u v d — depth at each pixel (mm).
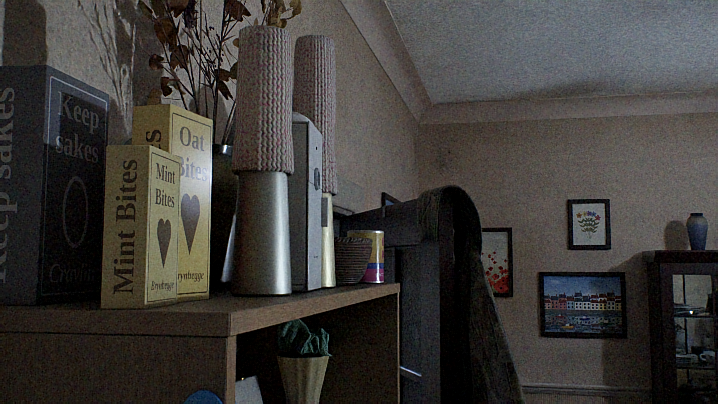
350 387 1244
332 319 1263
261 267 709
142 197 526
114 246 524
